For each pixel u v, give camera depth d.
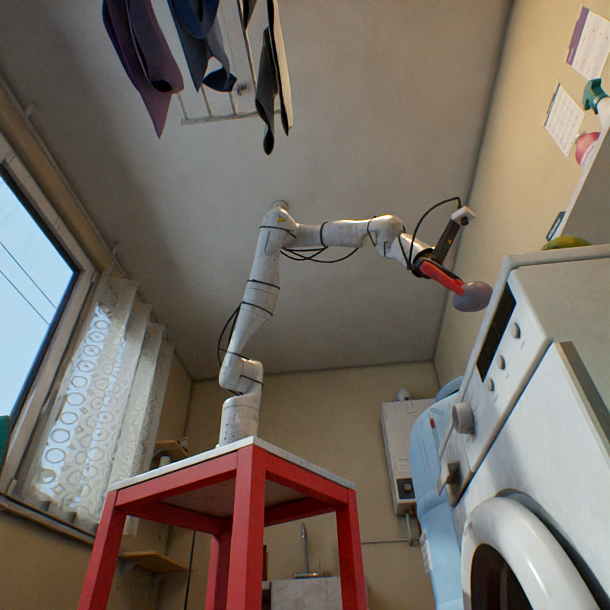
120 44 1.215
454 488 0.807
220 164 2.163
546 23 1.444
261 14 1.673
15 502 1.722
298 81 1.869
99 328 2.296
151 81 1.313
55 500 1.853
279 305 3.026
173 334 3.244
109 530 0.865
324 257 2.683
